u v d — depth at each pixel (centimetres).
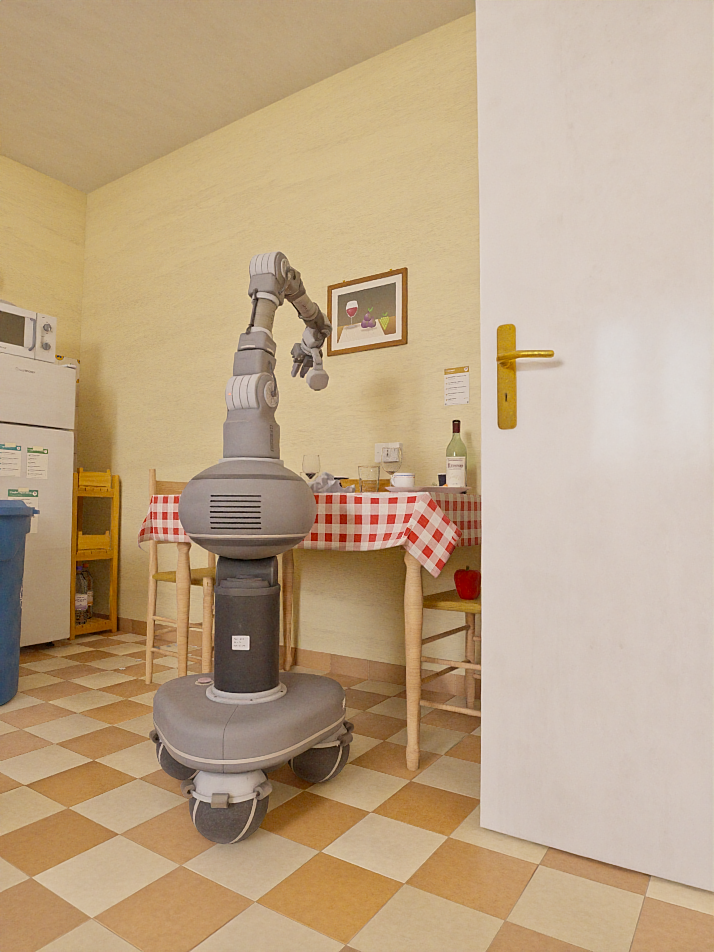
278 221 290.7
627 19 120.9
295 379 280.6
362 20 243.2
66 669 260.2
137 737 184.2
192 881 112.1
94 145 330.1
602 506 120.7
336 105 274.4
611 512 119.7
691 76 114.1
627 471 118.4
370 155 262.8
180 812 138.5
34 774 156.2
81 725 193.3
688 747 110.2
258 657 141.7
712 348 110.9
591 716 120.0
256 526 134.5
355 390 262.0
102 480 337.0
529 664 127.4
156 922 100.1
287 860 119.8
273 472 140.8
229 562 146.2
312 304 183.4
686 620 111.5
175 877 113.2
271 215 293.4
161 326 335.3
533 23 132.1
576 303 125.0
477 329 232.2
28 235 350.3
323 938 97.1
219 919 101.4
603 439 121.1
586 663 121.1
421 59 250.5
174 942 95.4
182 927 99.1
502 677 130.5
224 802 117.8
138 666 267.7
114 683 241.0
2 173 337.1
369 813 139.6
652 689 114.1
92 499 364.2
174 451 324.7
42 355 304.4
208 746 122.4
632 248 119.3
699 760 109.1
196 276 321.2
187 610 215.7
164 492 251.6
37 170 354.1
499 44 136.5
